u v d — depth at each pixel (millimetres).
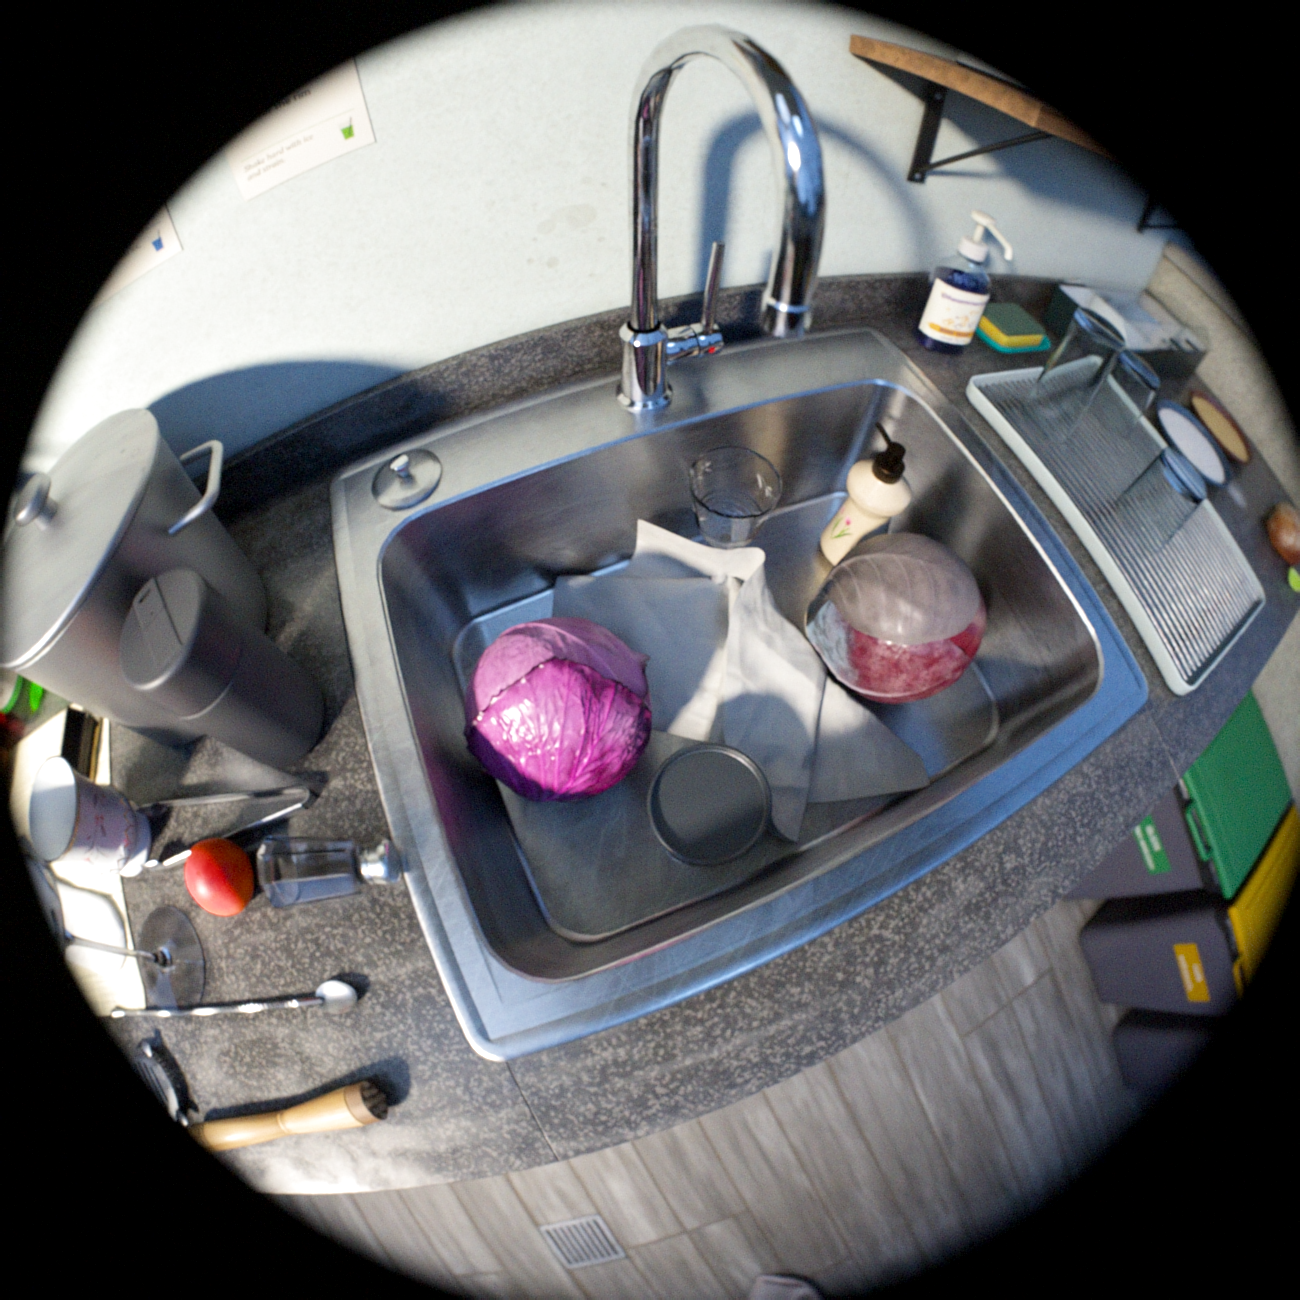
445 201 337
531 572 596
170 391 337
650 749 563
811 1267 768
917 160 411
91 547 218
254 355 365
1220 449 550
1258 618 452
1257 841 628
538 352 496
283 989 305
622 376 492
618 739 447
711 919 356
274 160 230
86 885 308
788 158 180
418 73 225
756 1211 857
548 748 422
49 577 207
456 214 352
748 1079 299
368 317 398
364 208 308
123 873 315
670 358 474
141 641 235
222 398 378
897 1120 947
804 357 557
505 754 430
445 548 514
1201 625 424
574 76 274
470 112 274
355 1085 267
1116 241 571
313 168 255
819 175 185
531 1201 858
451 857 355
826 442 609
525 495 505
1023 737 448
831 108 349
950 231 523
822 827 534
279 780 369
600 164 358
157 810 346
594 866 516
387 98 233
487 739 430
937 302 523
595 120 317
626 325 463
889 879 350
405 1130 271
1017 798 370
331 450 478
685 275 497
